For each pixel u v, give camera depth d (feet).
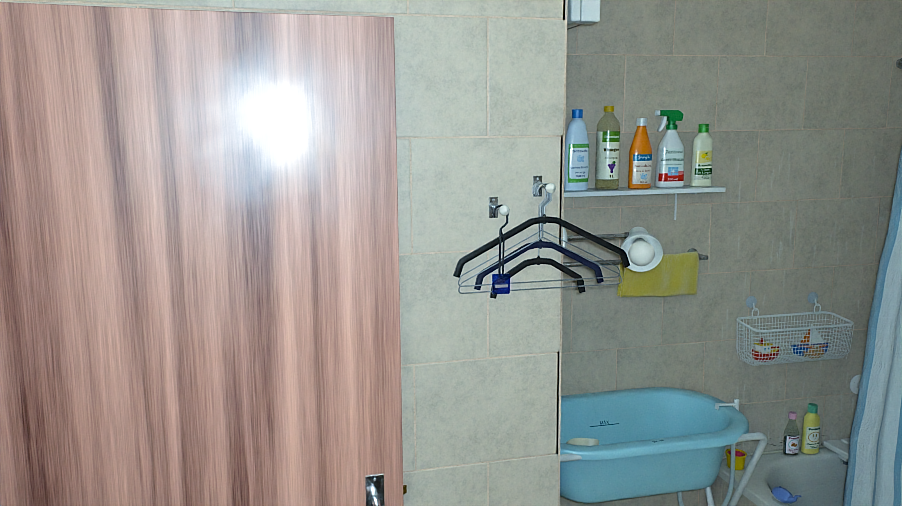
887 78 8.892
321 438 5.015
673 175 8.045
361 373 5.014
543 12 5.278
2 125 4.277
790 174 8.781
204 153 4.557
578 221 8.222
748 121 8.540
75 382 4.583
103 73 4.358
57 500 4.666
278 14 4.538
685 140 8.386
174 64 4.441
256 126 4.606
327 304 4.885
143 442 4.736
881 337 6.491
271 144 4.644
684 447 7.154
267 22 4.530
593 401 8.319
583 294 8.374
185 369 4.729
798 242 8.952
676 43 8.178
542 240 5.544
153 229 4.554
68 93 4.331
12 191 4.340
